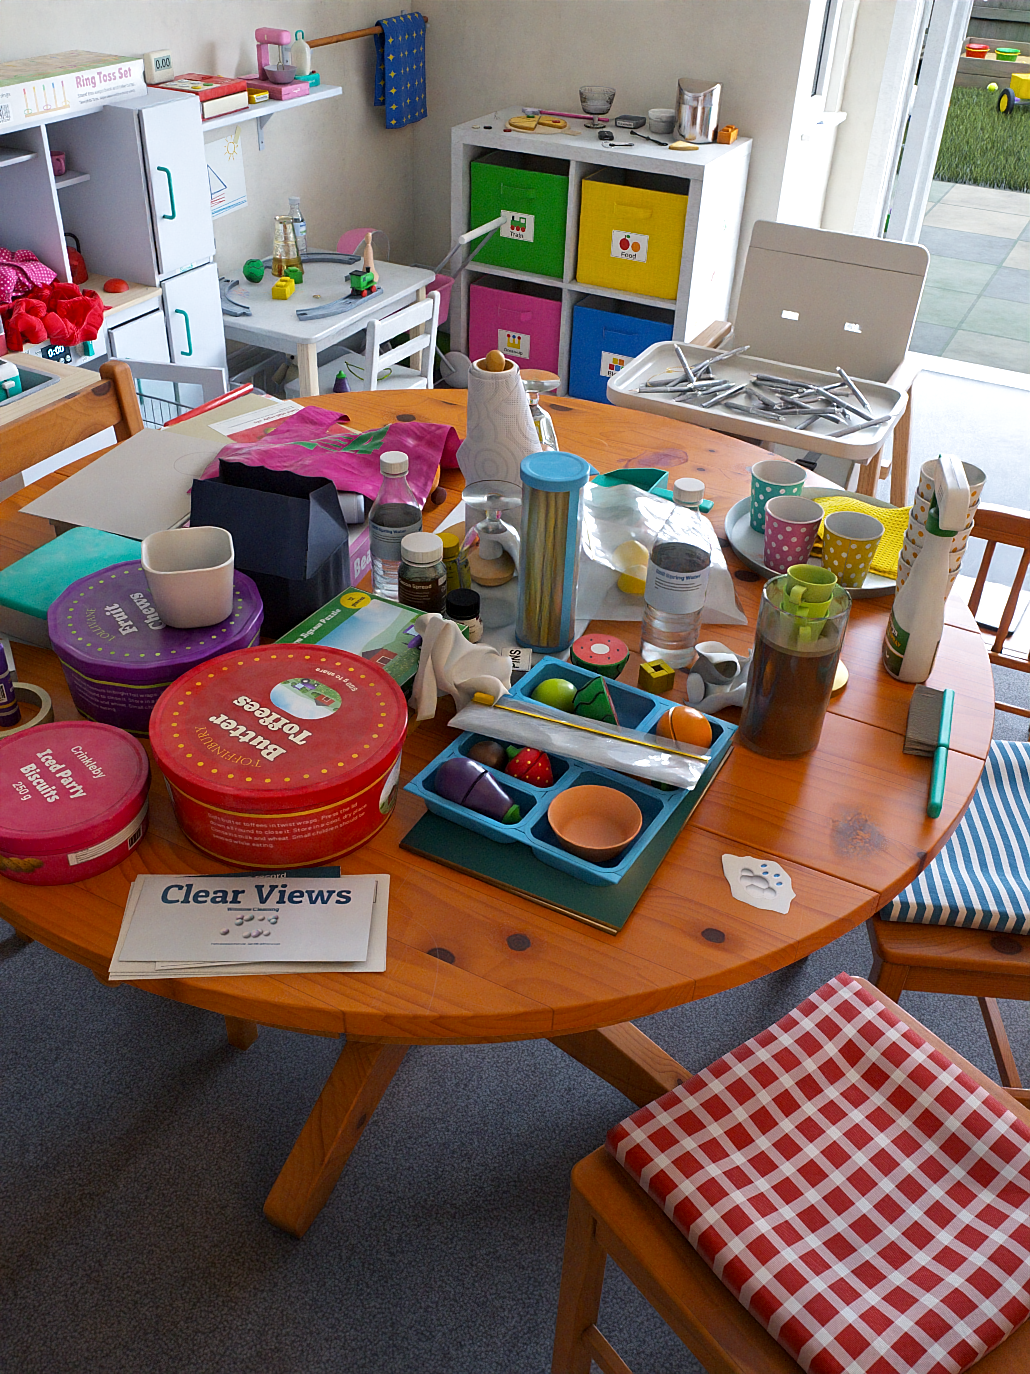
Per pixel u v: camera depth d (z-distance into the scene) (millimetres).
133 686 1180
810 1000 1337
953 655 1393
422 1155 1708
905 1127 1226
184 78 2956
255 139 3351
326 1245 1598
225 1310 1525
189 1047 1842
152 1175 1671
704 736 1175
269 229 3517
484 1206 1649
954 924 1467
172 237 2739
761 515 1588
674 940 1031
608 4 3527
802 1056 1277
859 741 1259
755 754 1237
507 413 1398
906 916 1466
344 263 3455
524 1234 1618
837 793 1191
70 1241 1592
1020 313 4694
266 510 1308
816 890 1083
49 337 2491
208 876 1071
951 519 1229
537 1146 1724
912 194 4079
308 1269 1571
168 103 2611
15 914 1040
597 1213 1167
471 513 1483
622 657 1301
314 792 1021
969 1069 1308
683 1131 1200
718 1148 1193
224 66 3164
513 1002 972
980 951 1445
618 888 1064
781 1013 1928
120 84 2589
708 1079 1248
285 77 3099
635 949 1021
